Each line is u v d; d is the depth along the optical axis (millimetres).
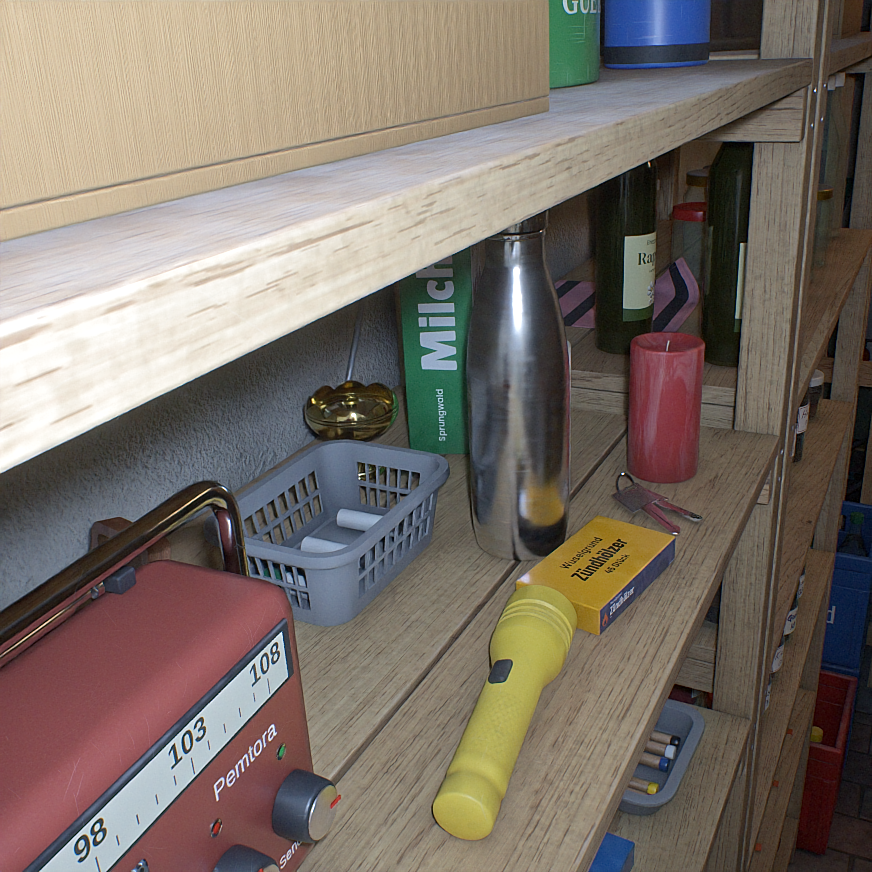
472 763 458
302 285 184
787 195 790
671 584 648
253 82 233
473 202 245
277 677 384
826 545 1903
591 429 901
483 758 460
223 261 163
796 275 818
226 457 815
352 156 273
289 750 402
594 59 544
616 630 603
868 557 2254
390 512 636
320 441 908
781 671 1565
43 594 315
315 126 256
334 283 194
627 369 1050
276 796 394
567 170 301
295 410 897
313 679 572
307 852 430
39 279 150
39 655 350
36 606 311
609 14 689
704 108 448
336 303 196
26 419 131
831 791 2156
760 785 1335
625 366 1059
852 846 2264
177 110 213
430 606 639
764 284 825
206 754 345
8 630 300
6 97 176
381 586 657
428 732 524
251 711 369
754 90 549
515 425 642
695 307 1259
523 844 448
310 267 186
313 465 736
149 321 150
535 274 619
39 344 131
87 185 195
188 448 768
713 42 944
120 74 198
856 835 2294
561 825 458
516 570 675
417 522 683
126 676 335
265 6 232
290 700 398
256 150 237
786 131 752
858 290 1700
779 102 746
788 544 1313
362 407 853
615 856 731
